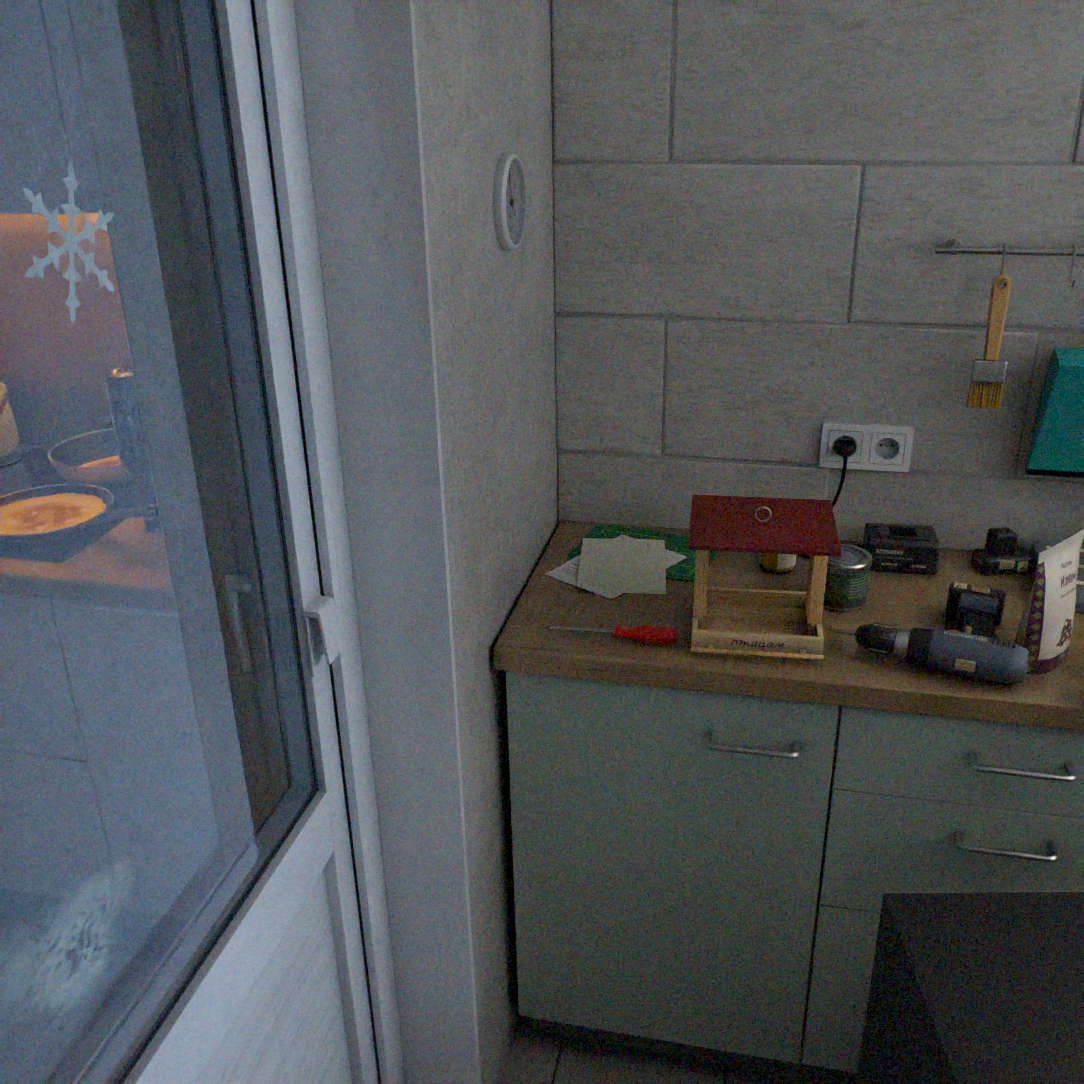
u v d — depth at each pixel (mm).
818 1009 1789
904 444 1846
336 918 1538
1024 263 1696
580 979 1882
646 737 1642
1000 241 1690
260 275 1157
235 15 1064
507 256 1563
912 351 1789
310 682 1371
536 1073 1965
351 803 1506
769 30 1642
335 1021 1590
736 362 1862
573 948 1856
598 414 1957
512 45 1503
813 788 1613
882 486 1895
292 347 1260
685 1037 1883
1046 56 1576
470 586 1506
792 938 1740
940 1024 1043
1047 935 1144
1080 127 1603
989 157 1646
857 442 1862
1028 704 1461
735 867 1706
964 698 1478
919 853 1618
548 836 1766
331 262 1252
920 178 1679
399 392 1301
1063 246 1674
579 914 1821
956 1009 1059
